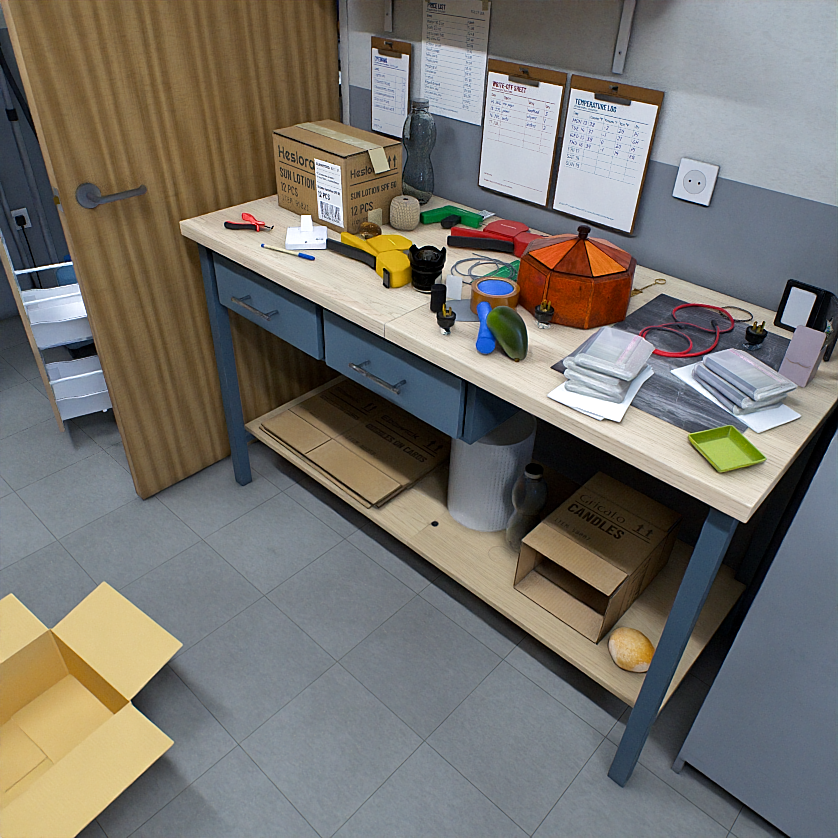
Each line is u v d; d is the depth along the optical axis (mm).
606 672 1569
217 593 1968
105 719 1650
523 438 1762
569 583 1767
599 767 1605
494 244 1695
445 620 1920
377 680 1765
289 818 1494
